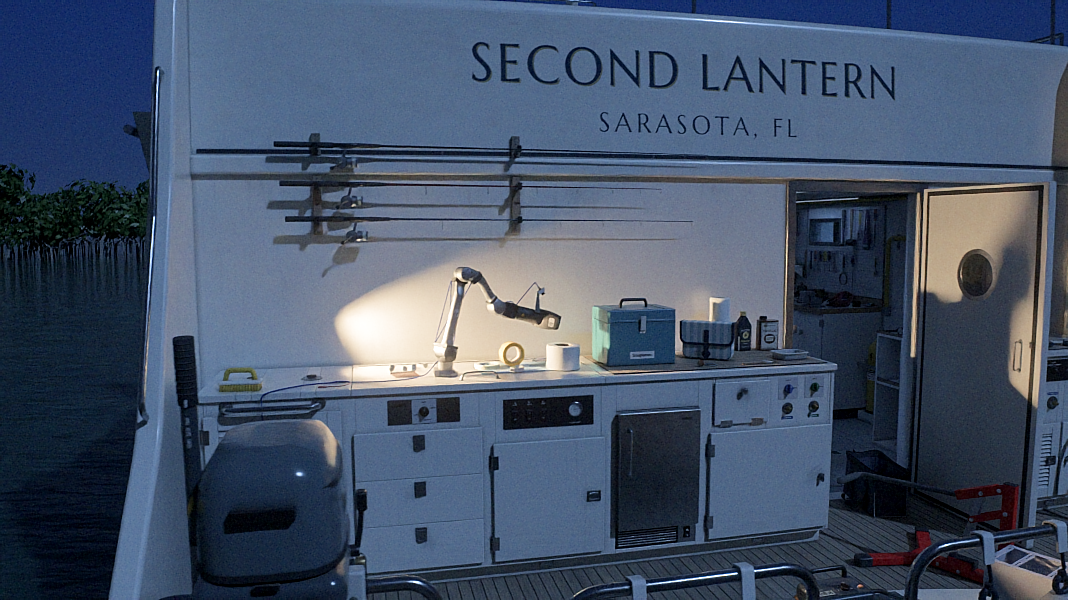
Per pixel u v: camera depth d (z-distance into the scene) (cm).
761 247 403.4
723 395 344.1
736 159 395.6
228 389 301.9
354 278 358.4
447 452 317.6
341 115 351.1
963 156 427.2
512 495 325.6
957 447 394.9
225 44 338.2
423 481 316.5
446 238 366.3
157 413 279.9
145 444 274.5
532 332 379.9
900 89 415.7
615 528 340.3
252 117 342.5
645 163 381.8
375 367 355.4
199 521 119.9
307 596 120.7
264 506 118.4
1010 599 265.2
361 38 351.2
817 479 358.5
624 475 333.7
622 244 386.1
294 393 302.2
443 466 317.8
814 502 359.3
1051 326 452.1
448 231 366.2
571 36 373.1
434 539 319.8
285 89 345.0
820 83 404.5
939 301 406.2
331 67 349.0
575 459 330.4
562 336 383.5
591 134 377.9
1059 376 388.0
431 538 319.4
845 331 601.9
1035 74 436.0
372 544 314.1
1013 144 434.7
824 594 243.4
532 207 374.2
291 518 117.8
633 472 334.5
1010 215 357.4
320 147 341.5
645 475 335.9
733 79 393.2
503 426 323.9
